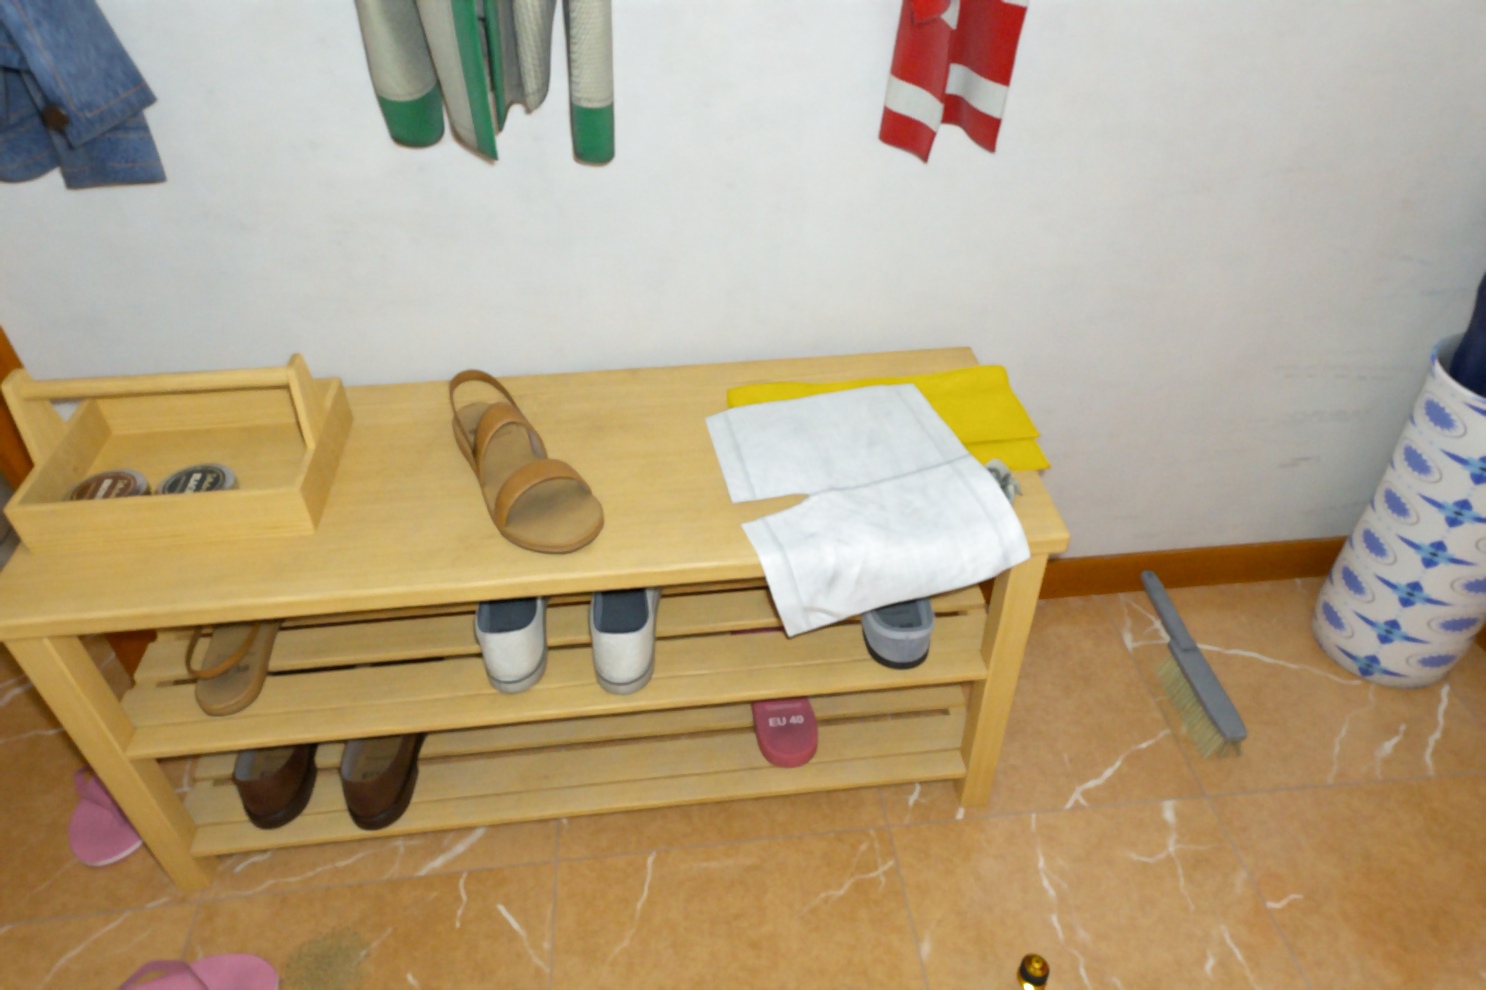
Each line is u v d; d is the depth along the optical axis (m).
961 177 1.097
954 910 1.149
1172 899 1.159
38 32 0.777
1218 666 1.421
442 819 1.160
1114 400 1.315
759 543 0.941
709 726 1.258
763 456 1.029
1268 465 1.417
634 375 1.169
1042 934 1.128
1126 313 1.231
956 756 1.219
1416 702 1.372
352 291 1.105
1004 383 1.134
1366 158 1.137
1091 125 1.077
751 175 1.070
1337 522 1.505
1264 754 1.309
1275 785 1.274
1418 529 1.251
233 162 1.007
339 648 1.122
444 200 1.052
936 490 0.993
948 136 1.067
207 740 1.030
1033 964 1.068
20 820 1.254
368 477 1.027
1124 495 1.424
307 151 1.007
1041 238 1.154
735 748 1.230
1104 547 1.487
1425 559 1.260
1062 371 1.276
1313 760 1.302
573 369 1.197
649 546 0.943
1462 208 1.191
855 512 0.967
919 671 1.089
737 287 1.152
